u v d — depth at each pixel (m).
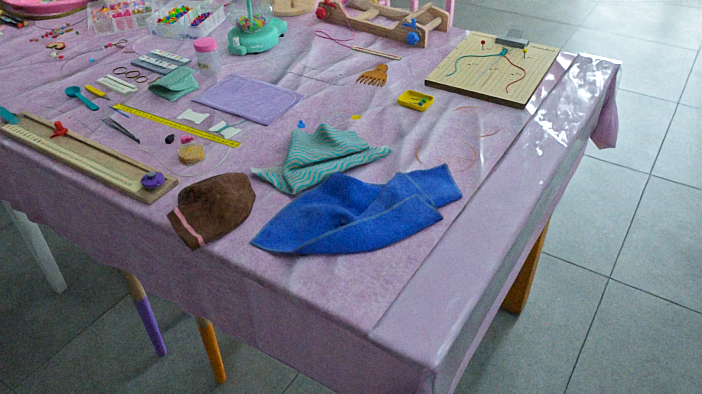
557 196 1.080
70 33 1.337
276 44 1.269
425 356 0.632
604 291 1.665
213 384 1.450
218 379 1.439
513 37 1.215
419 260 0.748
